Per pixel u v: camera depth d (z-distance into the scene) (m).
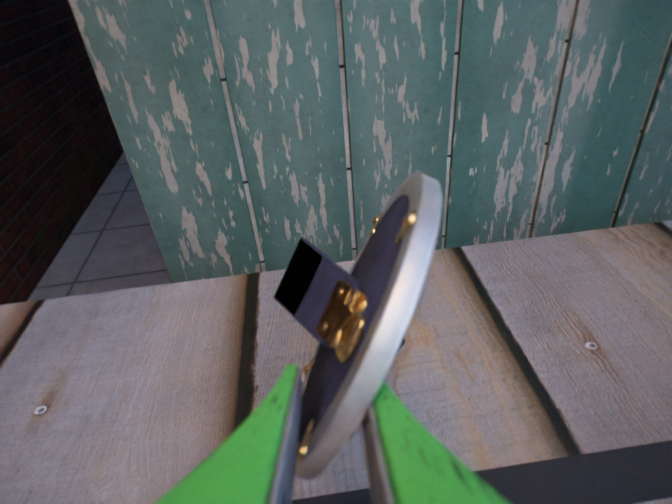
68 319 0.460
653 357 0.367
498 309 0.425
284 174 0.533
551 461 0.303
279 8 0.435
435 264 0.488
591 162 0.581
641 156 0.585
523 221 0.621
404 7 0.449
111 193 2.448
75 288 1.774
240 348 0.409
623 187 0.618
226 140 0.502
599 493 0.284
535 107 0.529
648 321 0.398
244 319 0.440
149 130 0.484
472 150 0.550
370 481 0.105
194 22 0.433
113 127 2.827
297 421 0.122
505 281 0.457
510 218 0.616
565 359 0.372
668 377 0.350
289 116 0.495
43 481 0.319
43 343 0.434
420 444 0.092
